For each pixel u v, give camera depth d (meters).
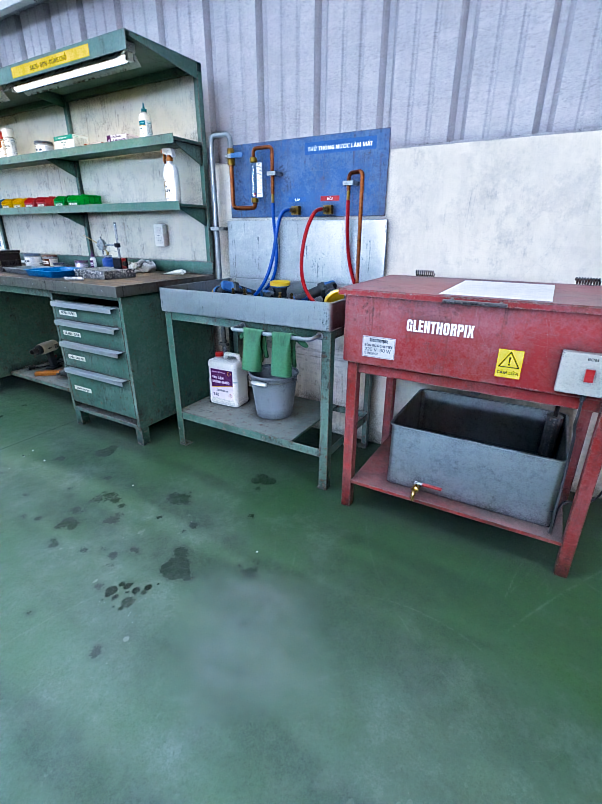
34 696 1.067
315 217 2.098
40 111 2.782
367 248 1.994
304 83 2.076
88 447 2.290
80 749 0.959
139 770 0.922
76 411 2.539
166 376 2.352
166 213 2.529
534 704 1.052
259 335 1.700
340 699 1.062
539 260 1.689
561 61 1.604
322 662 1.153
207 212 2.357
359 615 1.294
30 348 3.196
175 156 2.209
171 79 2.224
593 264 1.607
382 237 1.943
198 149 2.233
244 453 2.233
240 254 2.360
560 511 1.557
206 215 2.364
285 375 1.665
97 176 2.714
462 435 1.975
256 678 1.112
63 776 0.911
